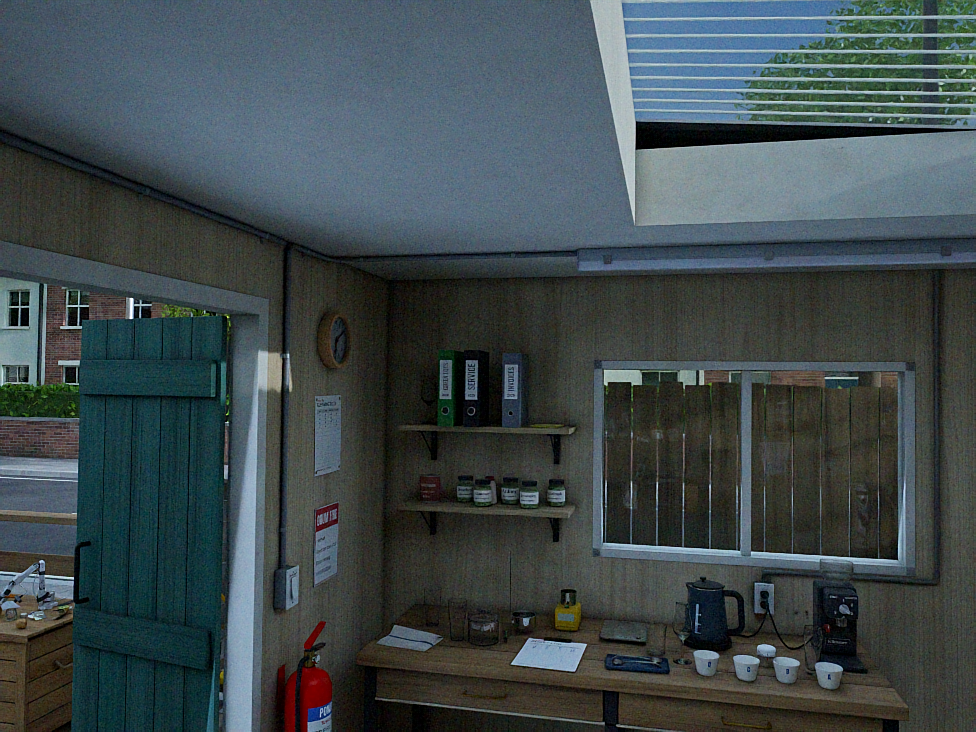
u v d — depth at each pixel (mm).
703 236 2308
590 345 3165
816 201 2041
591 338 3165
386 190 1802
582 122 1319
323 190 1809
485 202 1909
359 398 3059
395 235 2351
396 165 1594
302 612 2589
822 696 2361
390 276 3261
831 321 2956
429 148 1475
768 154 2072
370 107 1259
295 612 2540
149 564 2370
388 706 3320
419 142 1439
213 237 2068
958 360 2852
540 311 3217
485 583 3238
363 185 1759
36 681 3818
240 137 1423
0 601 4021
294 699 2352
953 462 2847
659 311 3105
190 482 2314
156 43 1029
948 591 2838
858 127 2066
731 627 3008
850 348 2938
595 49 1022
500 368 3249
